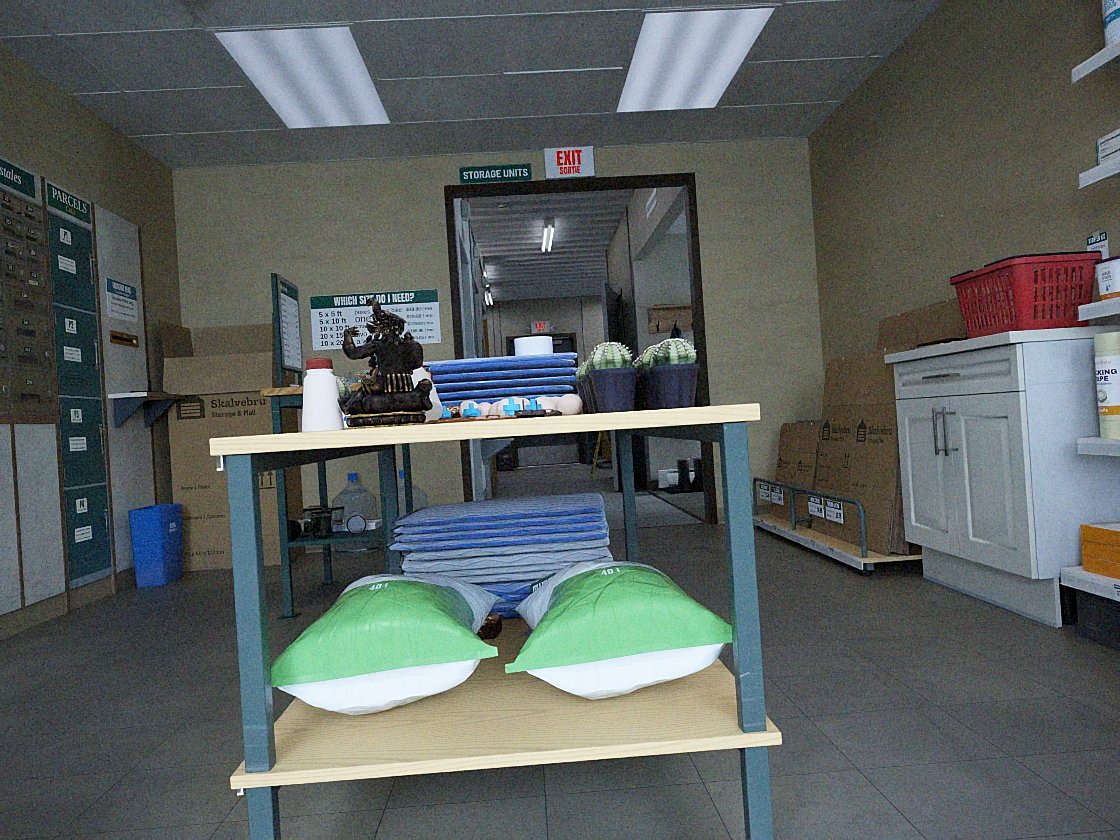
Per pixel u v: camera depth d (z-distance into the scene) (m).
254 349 5.386
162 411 4.764
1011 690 2.069
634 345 8.511
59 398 3.899
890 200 4.421
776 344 5.543
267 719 1.185
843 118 4.962
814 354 5.553
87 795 1.796
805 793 1.590
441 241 5.458
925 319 3.934
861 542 3.533
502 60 4.092
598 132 5.212
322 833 1.554
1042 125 3.136
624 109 4.842
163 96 4.263
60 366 3.925
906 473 3.389
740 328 5.534
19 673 2.844
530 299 14.287
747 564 1.212
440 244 5.458
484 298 10.157
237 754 1.976
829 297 5.363
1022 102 3.247
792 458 4.892
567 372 2.086
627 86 4.508
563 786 1.689
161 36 3.641
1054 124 3.067
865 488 3.792
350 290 5.431
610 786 1.675
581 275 12.228
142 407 4.750
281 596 3.938
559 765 1.793
